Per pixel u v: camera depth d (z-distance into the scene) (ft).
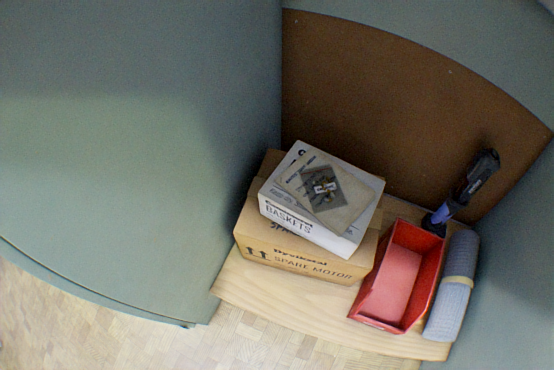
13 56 0.224
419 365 1.801
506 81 0.964
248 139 1.715
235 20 1.020
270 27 1.372
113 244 0.783
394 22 1.151
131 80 0.647
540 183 1.061
